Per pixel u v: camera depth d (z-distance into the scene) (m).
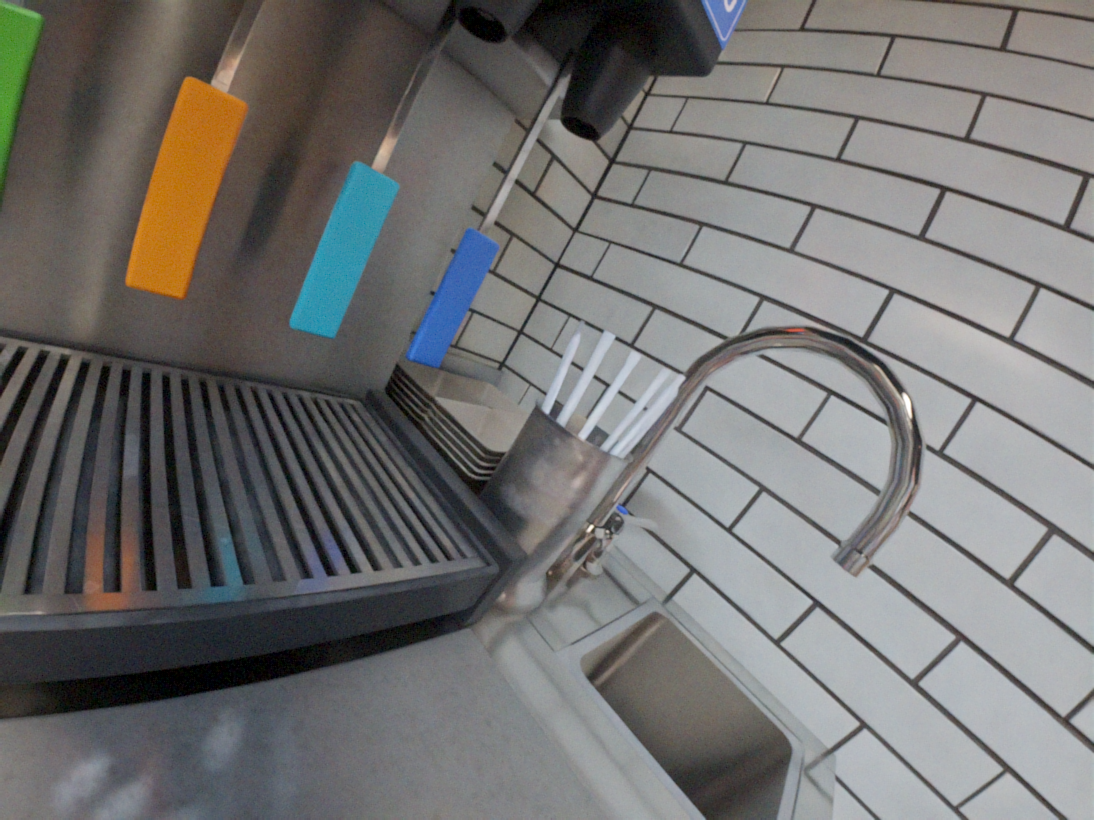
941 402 0.289
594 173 0.608
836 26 0.352
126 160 0.220
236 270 0.296
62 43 0.166
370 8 0.236
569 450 0.284
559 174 0.575
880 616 0.303
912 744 0.252
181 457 0.219
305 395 0.367
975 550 0.251
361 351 0.394
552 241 0.642
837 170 0.369
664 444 0.509
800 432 0.392
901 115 0.310
